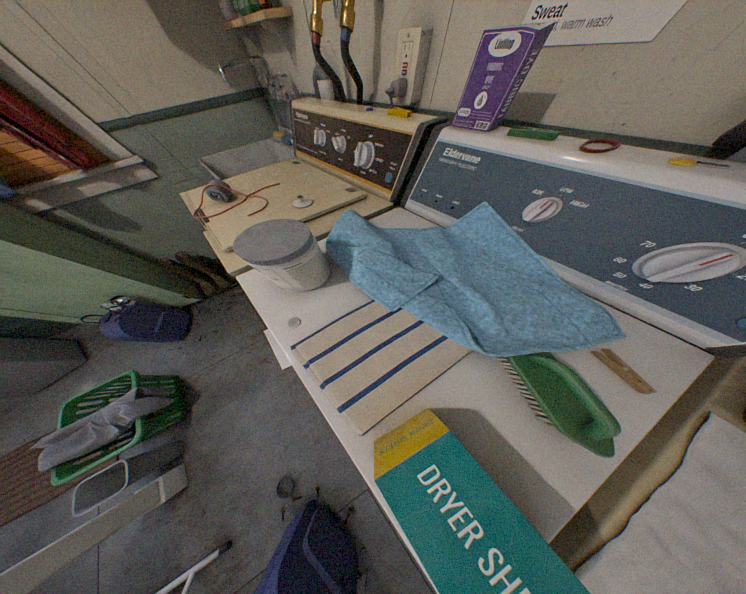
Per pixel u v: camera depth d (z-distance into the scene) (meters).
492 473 0.198
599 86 0.262
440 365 0.258
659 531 0.175
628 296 0.268
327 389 0.252
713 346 0.236
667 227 0.218
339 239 0.374
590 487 0.186
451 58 0.351
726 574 0.159
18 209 0.797
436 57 0.366
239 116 0.936
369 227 0.367
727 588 0.155
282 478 0.837
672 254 0.213
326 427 0.930
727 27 0.189
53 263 0.787
